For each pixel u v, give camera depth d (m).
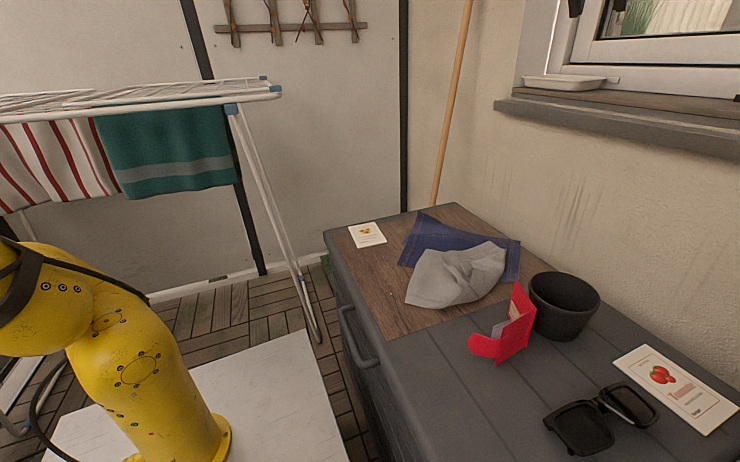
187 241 1.368
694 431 0.392
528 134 0.850
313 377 0.640
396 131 1.501
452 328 0.553
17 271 0.278
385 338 0.540
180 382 0.432
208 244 1.408
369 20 1.247
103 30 0.984
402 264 0.719
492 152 0.998
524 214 0.926
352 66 1.300
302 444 0.530
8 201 0.920
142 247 1.311
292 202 1.467
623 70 0.700
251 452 0.523
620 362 0.476
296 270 1.607
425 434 0.404
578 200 0.752
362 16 1.232
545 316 0.502
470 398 0.442
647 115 0.582
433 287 0.643
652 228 0.616
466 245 0.767
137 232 1.279
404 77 1.404
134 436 0.413
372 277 0.687
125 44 1.017
